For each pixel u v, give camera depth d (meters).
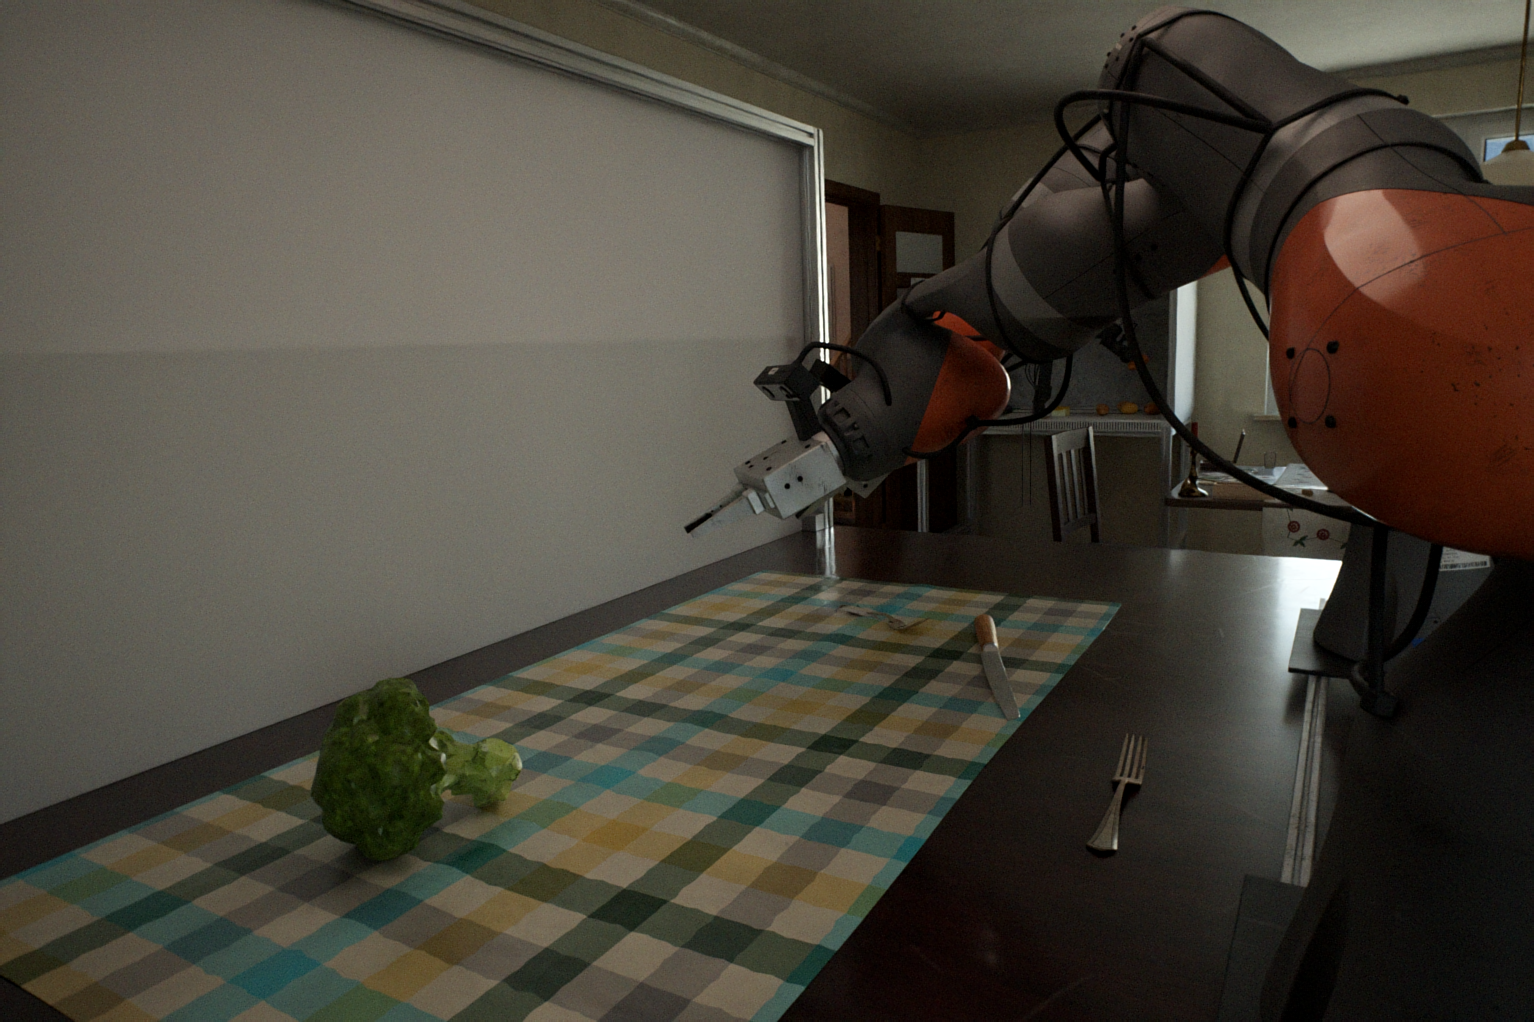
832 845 0.824
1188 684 1.172
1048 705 1.121
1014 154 5.602
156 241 1.001
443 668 1.323
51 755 0.944
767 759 0.999
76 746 0.962
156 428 1.010
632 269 1.656
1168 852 0.795
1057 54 4.319
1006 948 0.677
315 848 0.845
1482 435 0.393
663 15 3.630
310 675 1.176
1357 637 1.149
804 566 1.859
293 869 0.811
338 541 1.200
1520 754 0.436
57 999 0.656
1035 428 4.766
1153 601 1.538
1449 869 0.451
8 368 0.897
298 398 1.144
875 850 0.813
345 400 1.198
